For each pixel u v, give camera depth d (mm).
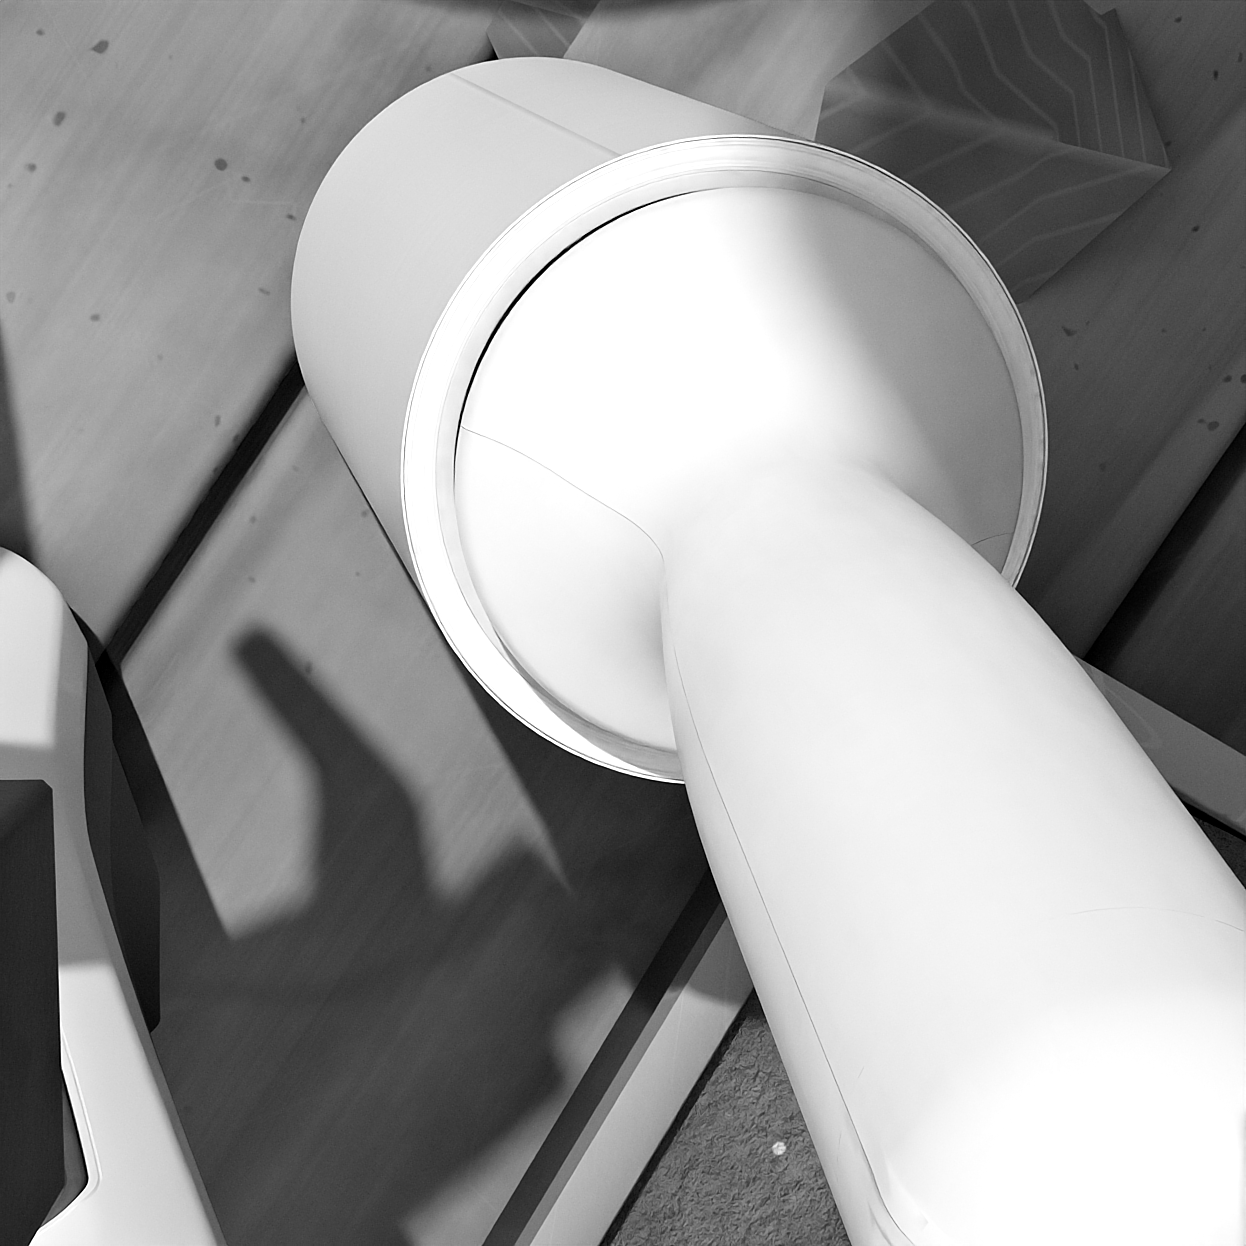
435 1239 381
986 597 197
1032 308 373
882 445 236
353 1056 374
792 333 238
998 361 251
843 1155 159
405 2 351
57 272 349
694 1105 340
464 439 246
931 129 366
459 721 369
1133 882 160
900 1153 151
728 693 197
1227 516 384
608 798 374
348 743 366
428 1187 379
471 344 250
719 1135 341
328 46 350
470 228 260
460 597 255
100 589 357
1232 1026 148
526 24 354
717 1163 341
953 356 246
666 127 259
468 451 245
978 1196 146
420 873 371
